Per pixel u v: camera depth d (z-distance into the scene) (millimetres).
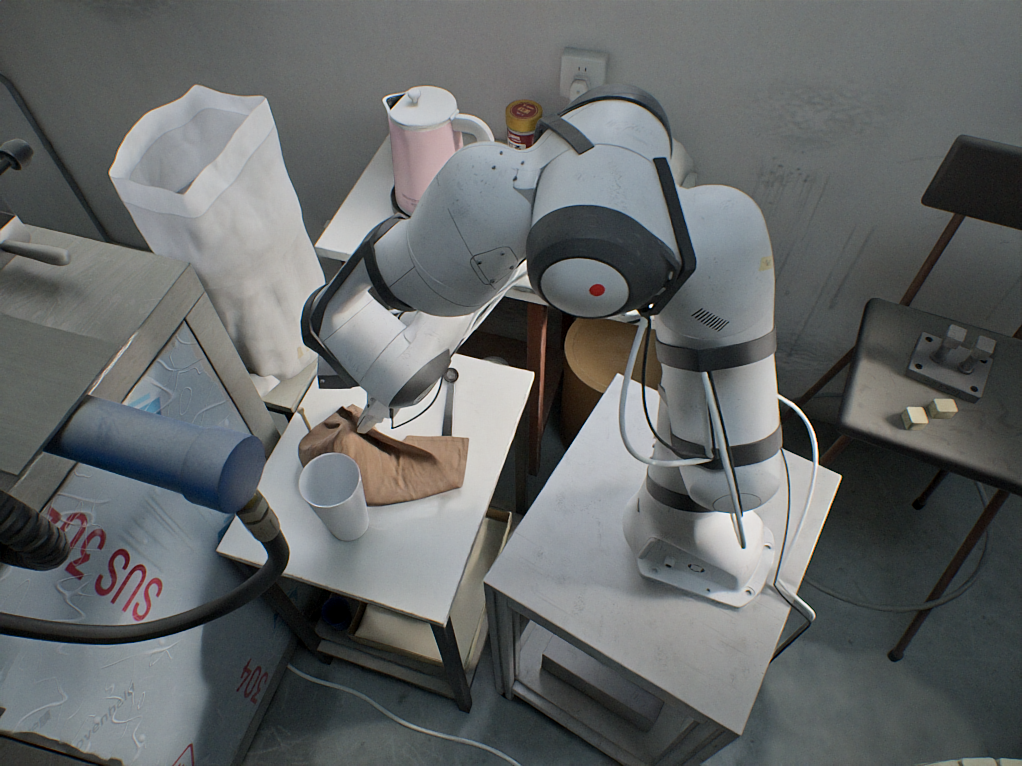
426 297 680
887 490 1903
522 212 594
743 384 687
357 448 1143
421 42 1478
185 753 1202
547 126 602
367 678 1662
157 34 1675
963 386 1227
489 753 1563
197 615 740
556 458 1988
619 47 1356
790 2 1203
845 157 1389
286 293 1142
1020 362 1278
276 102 1727
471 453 1211
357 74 1590
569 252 519
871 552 1805
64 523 812
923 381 1254
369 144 1741
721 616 1005
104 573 898
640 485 1128
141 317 863
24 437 492
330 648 1570
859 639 1682
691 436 736
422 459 1195
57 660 854
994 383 1253
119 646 962
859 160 1385
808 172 1439
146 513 950
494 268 634
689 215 577
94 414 514
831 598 1740
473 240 603
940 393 1244
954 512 1861
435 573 1090
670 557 1010
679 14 1274
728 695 945
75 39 1768
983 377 1236
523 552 1068
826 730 1571
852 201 1459
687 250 553
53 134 2087
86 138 2055
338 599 1564
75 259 925
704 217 573
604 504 1110
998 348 1297
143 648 1016
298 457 1172
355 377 870
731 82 1342
